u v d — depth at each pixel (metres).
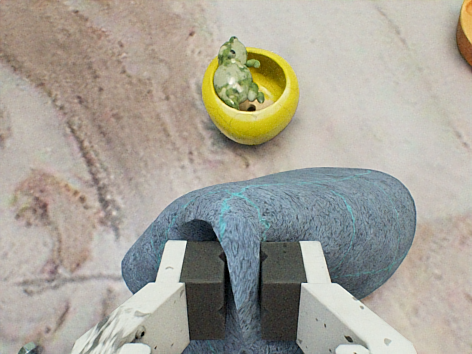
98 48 0.318
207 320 0.095
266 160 0.277
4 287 0.256
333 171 0.220
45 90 0.307
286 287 0.090
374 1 0.320
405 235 0.200
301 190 0.134
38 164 0.285
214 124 0.266
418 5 0.316
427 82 0.292
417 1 0.318
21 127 0.297
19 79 0.312
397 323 0.237
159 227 0.141
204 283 0.090
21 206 0.275
